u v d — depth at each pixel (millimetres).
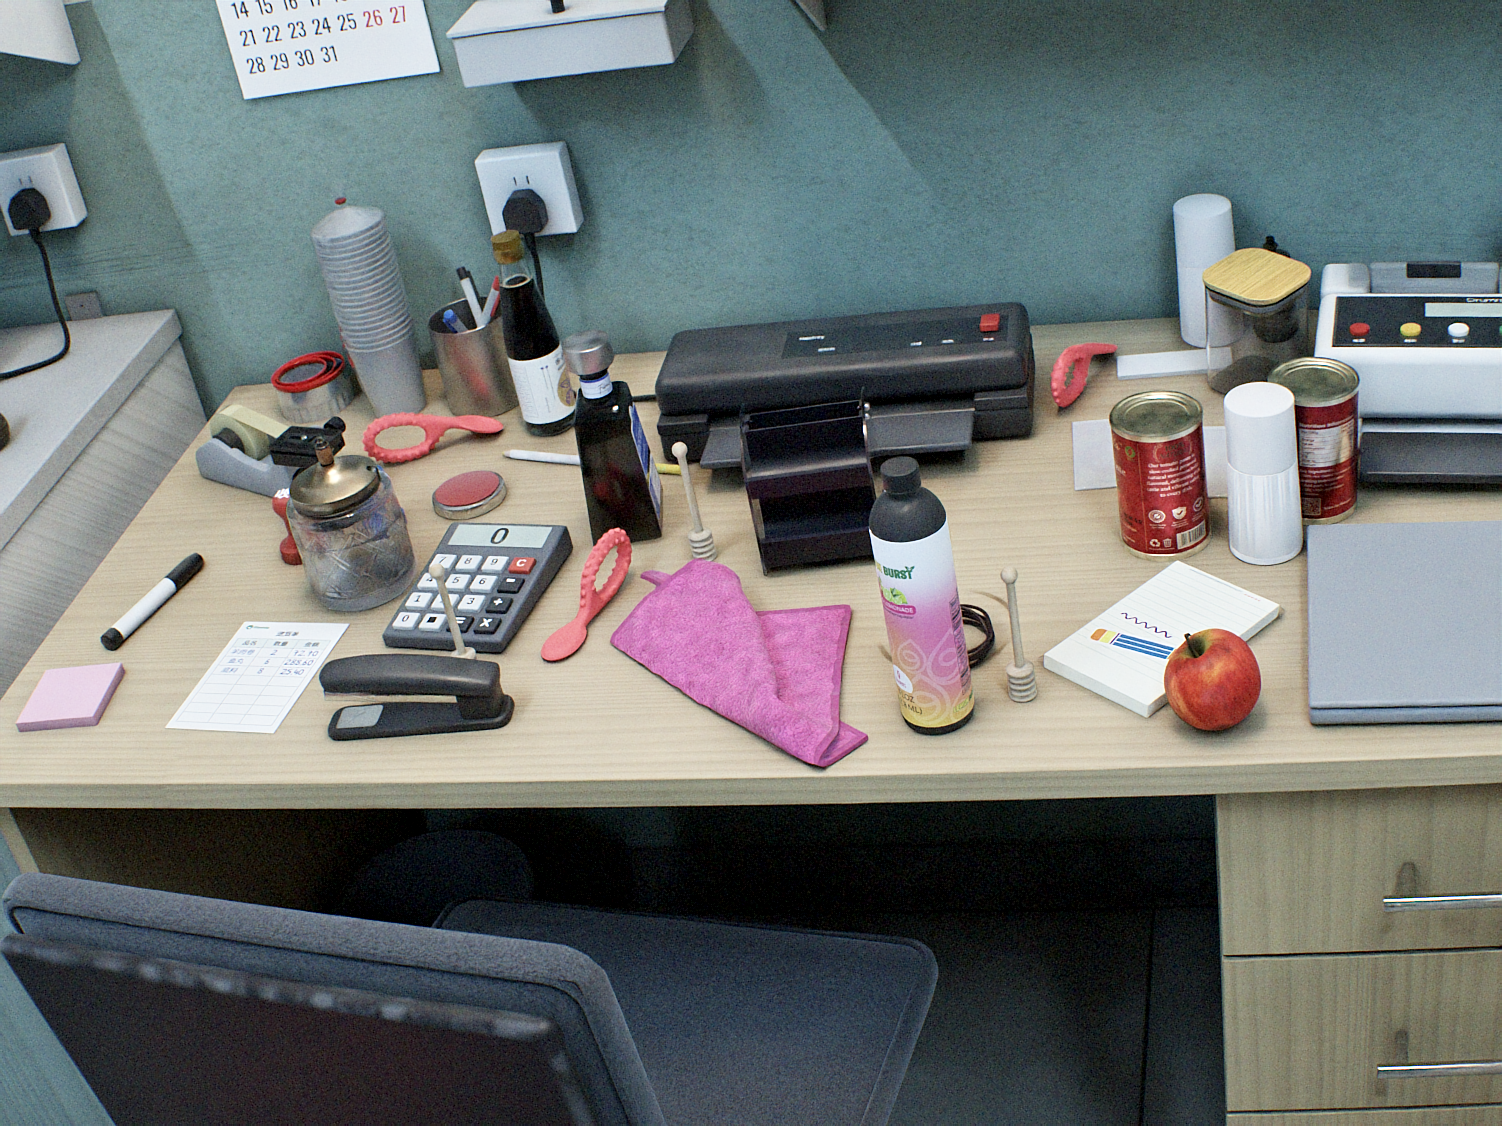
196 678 1686
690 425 1808
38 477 1854
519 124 1928
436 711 1570
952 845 2339
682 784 1466
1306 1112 1579
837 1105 1556
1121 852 2298
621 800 1486
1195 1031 2146
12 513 1810
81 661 1742
